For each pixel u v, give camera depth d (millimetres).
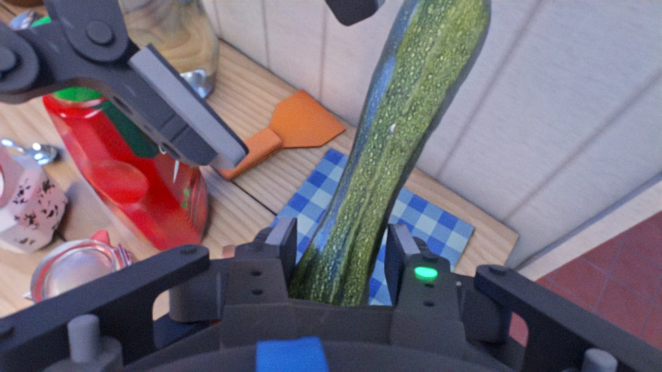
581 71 293
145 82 97
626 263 1345
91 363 73
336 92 497
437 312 75
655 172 310
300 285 140
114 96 100
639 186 326
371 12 139
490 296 105
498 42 318
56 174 449
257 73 550
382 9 366
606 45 271
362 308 89
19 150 460
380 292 409
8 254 400
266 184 464
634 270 1334
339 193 153
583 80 296
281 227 142
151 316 93
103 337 81
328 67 473
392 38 154
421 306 77
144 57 93
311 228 438
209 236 427
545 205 407
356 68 444
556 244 425
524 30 298
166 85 96
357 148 153
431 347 59
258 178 467
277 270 90
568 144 342
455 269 431
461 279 116
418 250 127
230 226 435
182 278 102
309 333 76
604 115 305
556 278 1297
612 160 326
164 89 96
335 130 507
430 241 442
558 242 423
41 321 73
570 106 317
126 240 417
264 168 475
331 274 139
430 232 447
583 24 271
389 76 149
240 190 458
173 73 97
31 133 473
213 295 110
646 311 1266
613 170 332
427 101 147
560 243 415
